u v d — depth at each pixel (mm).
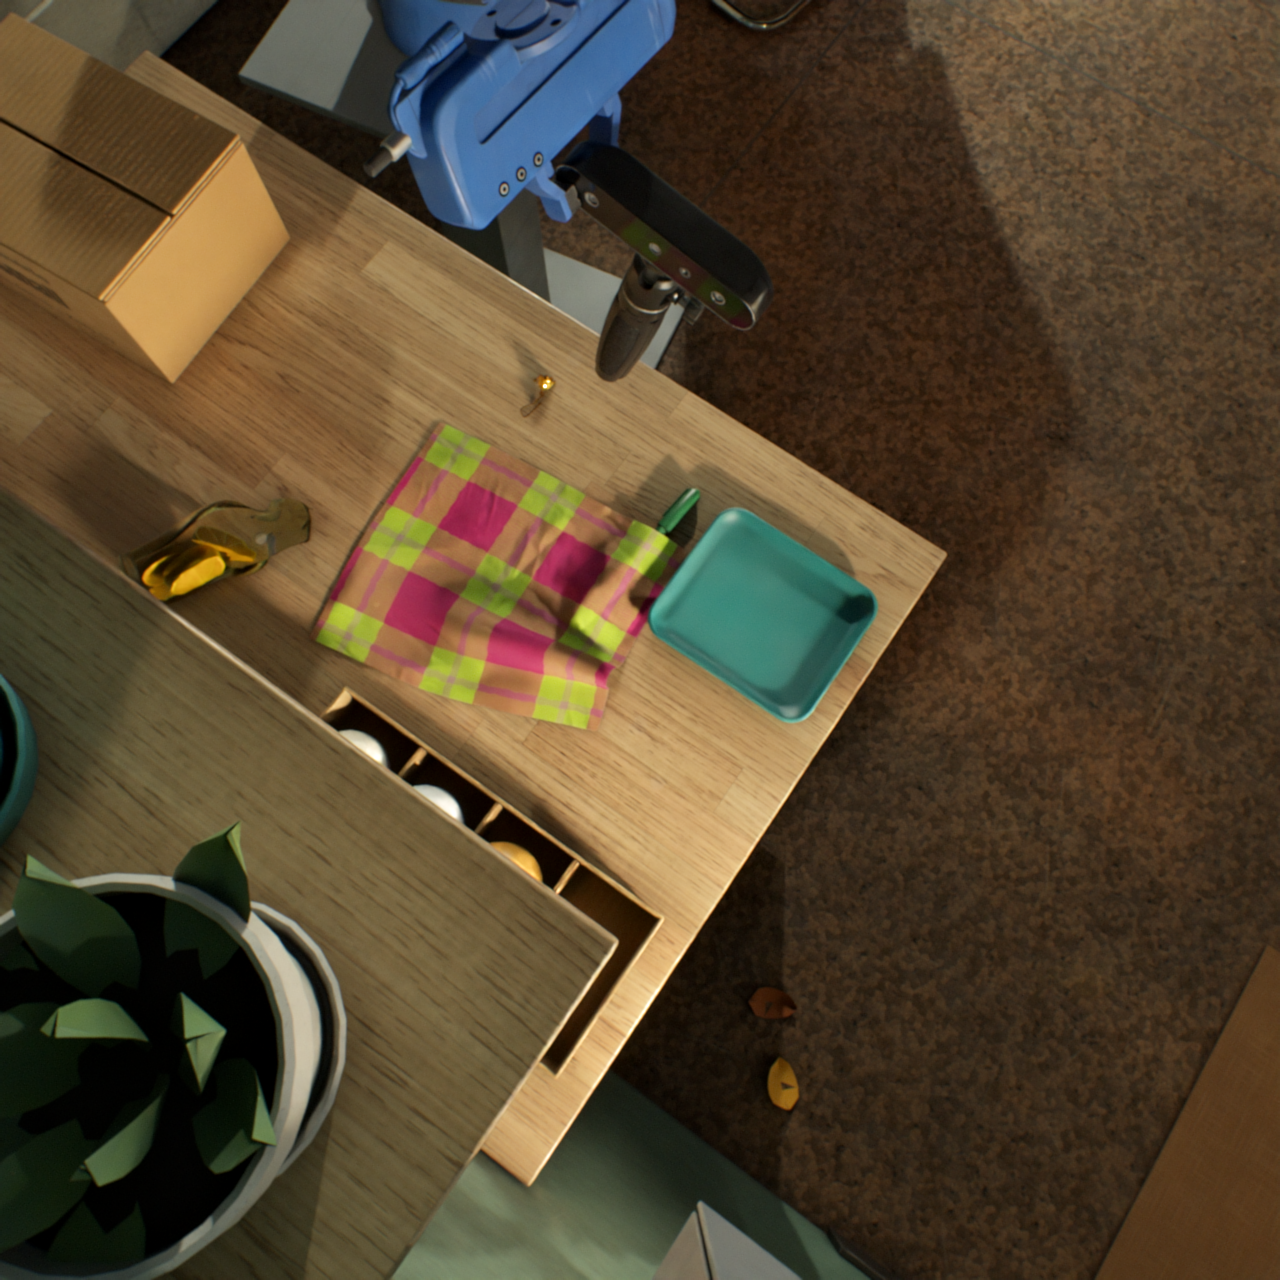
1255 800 1683
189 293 868
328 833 331
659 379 910
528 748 821
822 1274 1204
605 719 828
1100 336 1916
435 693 832
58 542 358
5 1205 232
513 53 567
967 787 1689
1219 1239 1505
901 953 1618
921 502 1825
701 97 2063
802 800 1683
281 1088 241
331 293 934
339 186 965
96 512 876
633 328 757
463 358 916
